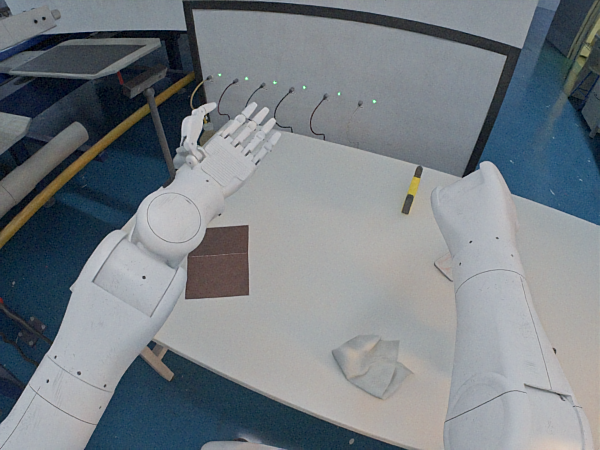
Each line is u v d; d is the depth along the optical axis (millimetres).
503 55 983
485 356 248
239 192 936
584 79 2931
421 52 1102
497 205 361
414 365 618
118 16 1397
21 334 1324
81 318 279
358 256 793
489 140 2428
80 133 1185
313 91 1389
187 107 2680
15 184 971
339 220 869
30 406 235
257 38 1294
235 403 1210
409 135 1367
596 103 2588
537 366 222
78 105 2830
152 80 716
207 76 1521
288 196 926
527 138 2493
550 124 2704
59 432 236
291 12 1154
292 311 698
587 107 2759
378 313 695
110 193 1983
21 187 991
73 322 278
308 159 1037
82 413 255
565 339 633
